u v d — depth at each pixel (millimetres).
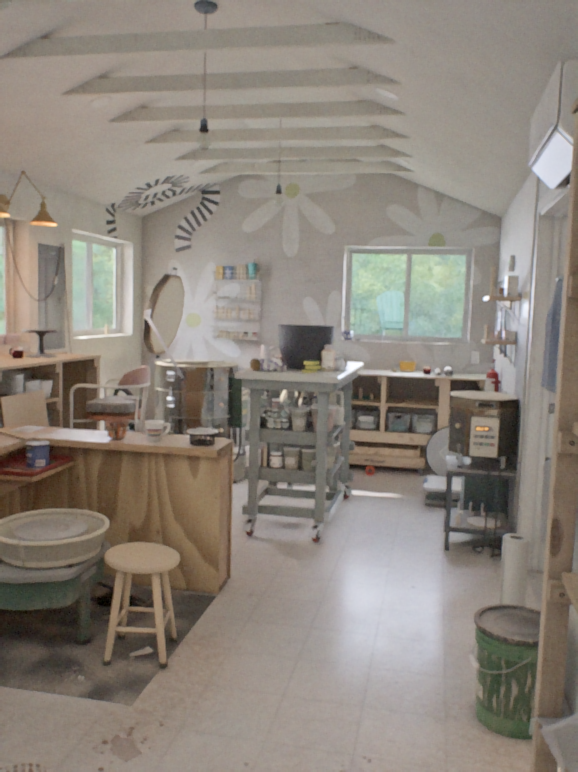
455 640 3262
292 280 7074
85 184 5815
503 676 2508
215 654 3067
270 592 3753
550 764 1177
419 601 3691
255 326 7196
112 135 5039
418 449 6594
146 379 4975
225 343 7276
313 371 4635
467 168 5180
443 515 5274
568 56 2608
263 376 4525
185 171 6388
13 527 3199
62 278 5828
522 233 4852
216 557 3688
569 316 1103
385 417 6923
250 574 3998
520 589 2791
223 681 2847
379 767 2338
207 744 2434
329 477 4584
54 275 5698
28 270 5359
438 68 3331
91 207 6259
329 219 6943
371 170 6253
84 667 2907
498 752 2436
